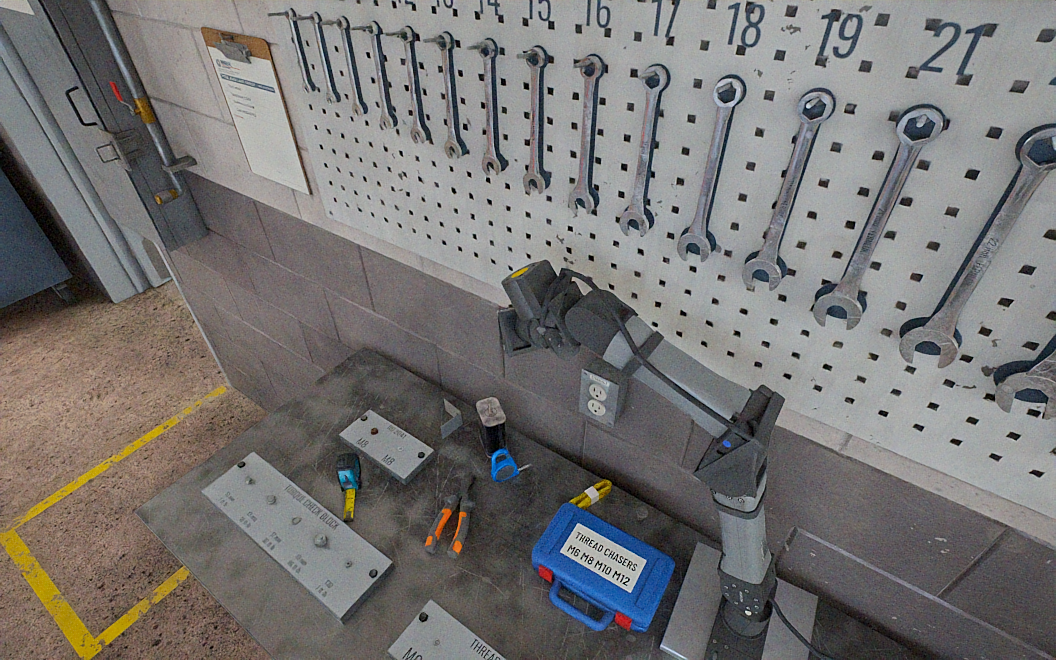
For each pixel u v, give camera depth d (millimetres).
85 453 2335
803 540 913
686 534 1031
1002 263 523
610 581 917
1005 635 779
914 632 878
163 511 1095
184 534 1055
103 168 1583
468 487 1106
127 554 1983
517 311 764
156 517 1085
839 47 507
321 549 999
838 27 500
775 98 561
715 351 780
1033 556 690
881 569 851
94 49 1332
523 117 758
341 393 1329
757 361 747
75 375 2702
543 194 811
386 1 789
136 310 3094
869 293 611
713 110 604
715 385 662
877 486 769
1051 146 458
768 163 600
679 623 897
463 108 812
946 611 816
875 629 927
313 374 1862
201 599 1854
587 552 956
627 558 946
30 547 2012
